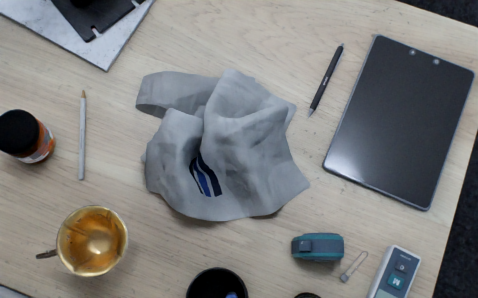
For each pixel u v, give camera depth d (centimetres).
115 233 71.7
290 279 74.3
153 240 75.6
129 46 83.2
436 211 76.6
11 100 81.0
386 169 77.2
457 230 149.2
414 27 84.0
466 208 150.8
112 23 82.8
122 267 74.7
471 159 154.4
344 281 74.0
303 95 81.1
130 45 83.2
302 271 74.5
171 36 83.6
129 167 78.3
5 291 71.7
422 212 76.6
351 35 83.7
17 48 83.1
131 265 74.7
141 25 84.1
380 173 77.0
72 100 81.0
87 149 79.0
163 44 83.3
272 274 74.4
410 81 80.6
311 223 76.2
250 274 74.4
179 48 83.1
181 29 83.9
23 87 81.5
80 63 82.5
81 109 79.8
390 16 84.5
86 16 82.5
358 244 75.5
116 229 71.0
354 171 77.1
